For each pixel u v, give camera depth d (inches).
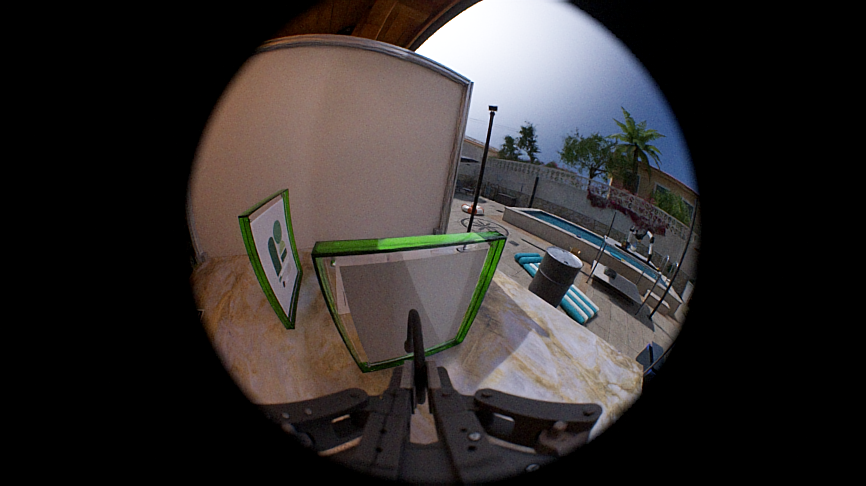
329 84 13.71
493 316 17.12
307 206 19.89
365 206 26.34
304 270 17.03
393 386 2.18
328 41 8.15
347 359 9.07
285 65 6.72
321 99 14.30
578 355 10.32
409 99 22.42
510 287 22.97
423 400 2.84
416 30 20.25
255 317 7.19
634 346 24.48
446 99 26.12
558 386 7.49
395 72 18.41
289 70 7.85
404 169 28.01
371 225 28.38
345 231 25.62
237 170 9.17
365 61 14.60
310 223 21.08
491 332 14.81
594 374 7.05
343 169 21.58
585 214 223.48
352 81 15.57
